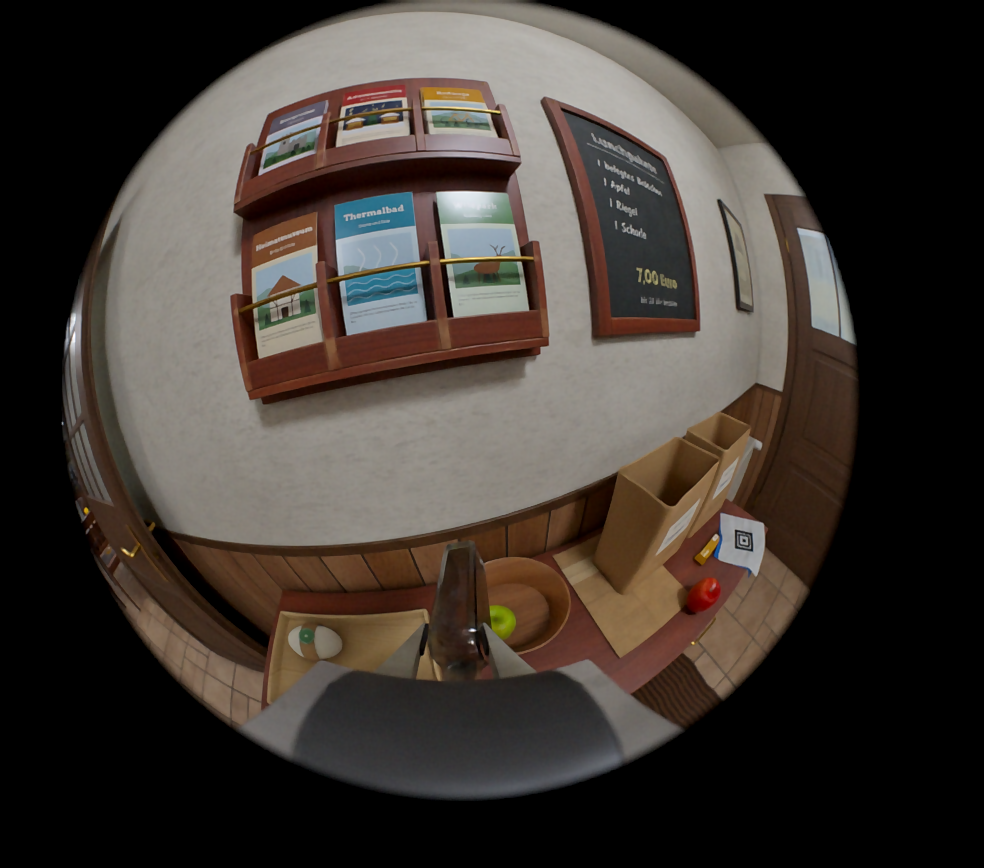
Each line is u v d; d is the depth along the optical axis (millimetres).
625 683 132
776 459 534
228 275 224
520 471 414
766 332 583
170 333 207
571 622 300
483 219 265
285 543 361
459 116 199
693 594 205
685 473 362
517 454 402
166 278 172
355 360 257
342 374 258
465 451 380
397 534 401
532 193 287
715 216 368
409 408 343
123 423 177
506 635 279
